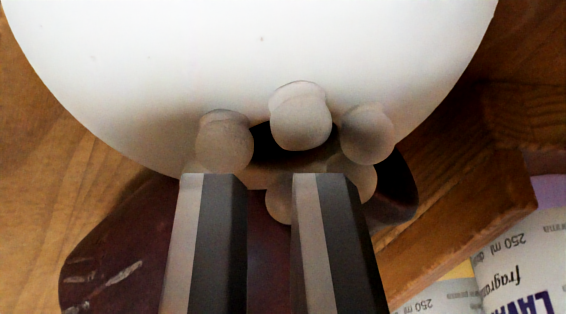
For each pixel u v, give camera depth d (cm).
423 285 36.4
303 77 14.5
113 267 29.7
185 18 13.8
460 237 32.7
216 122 14.8
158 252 28.6
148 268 28.7
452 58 16.2
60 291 31.4
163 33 14.1
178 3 13.8
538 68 32.1
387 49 14.7
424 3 14.7
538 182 33.3
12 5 16.1
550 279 31.6
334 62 14.5
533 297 31.6
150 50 14.3
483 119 31.5
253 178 17.5
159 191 29.6
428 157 35.0
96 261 30.4
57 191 35.2
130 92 15.1
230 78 14.4
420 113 17.0
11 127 30.1
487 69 31.6
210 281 9.0
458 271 39.5
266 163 17.3
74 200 36.2
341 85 14.9
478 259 34.2
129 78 14.8
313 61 14.3
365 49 14.5
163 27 14.0
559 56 31.5
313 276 9.1
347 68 14.6
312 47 14.2
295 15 13.8
